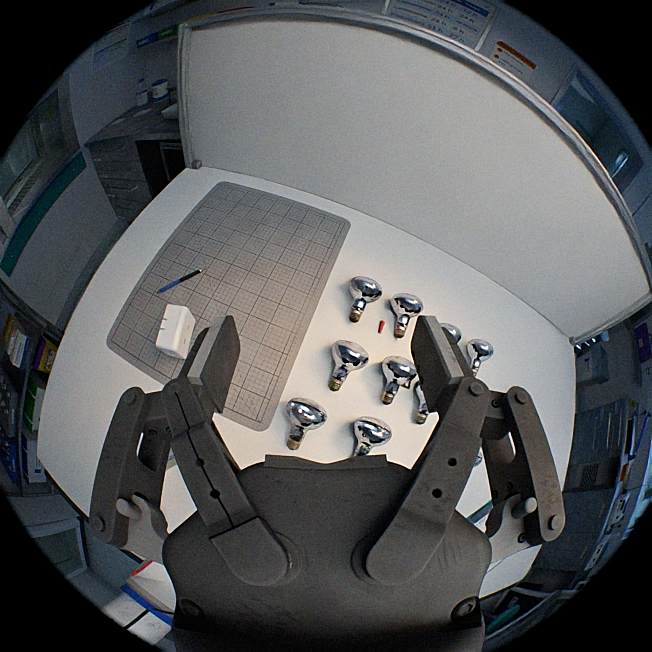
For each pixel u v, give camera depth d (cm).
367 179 62.3
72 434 32.6
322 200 72.3
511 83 20.5
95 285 47.7
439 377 8.4
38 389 58.8
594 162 21.6
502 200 50.3
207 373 8.0
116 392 40.9
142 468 5.5
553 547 72.2
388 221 73.3
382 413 52.3
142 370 44.4
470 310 68.3
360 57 30.5
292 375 51.7
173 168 111.6
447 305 66.8
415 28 18.2
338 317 58.6
